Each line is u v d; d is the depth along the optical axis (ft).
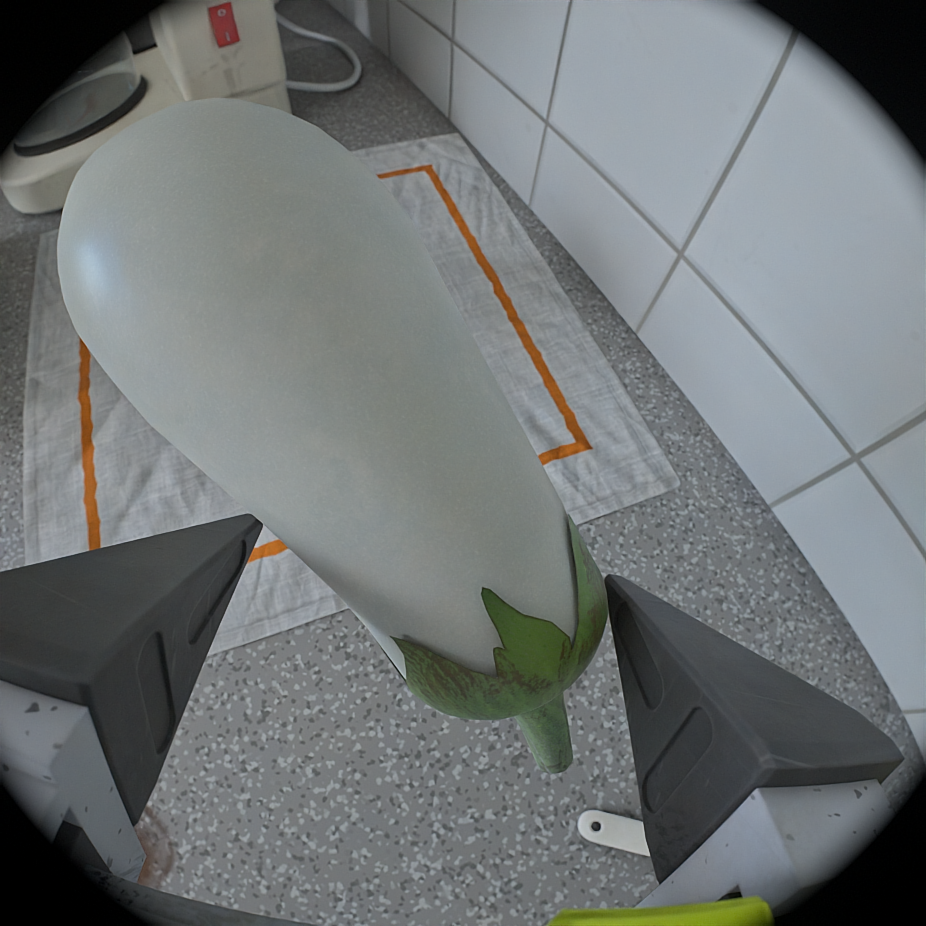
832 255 0.596
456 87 1.240
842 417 0.684
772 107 0.568
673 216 0.817
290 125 0.274
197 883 0.600
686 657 0.254
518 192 1.216
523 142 1.101
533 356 1.006
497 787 0.686
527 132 1.069
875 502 0.683
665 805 0.233
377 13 1.425
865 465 0.677
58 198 1.092
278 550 0.810
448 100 1.309
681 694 0.245
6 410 0.892
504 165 1.216
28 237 1.101
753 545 0.865
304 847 0.636
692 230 0.794
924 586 0.644
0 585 0.182
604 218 0.979
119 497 0.829
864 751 0.186
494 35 0.997
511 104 1.071
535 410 0.952
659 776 0.249
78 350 0.955
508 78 1.033
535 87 0.970
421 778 0.686
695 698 0.233
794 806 0.172
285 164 0.253
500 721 0.725
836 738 0.193
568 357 1.009
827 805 0.172
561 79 0.892
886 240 0.519
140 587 0.213
